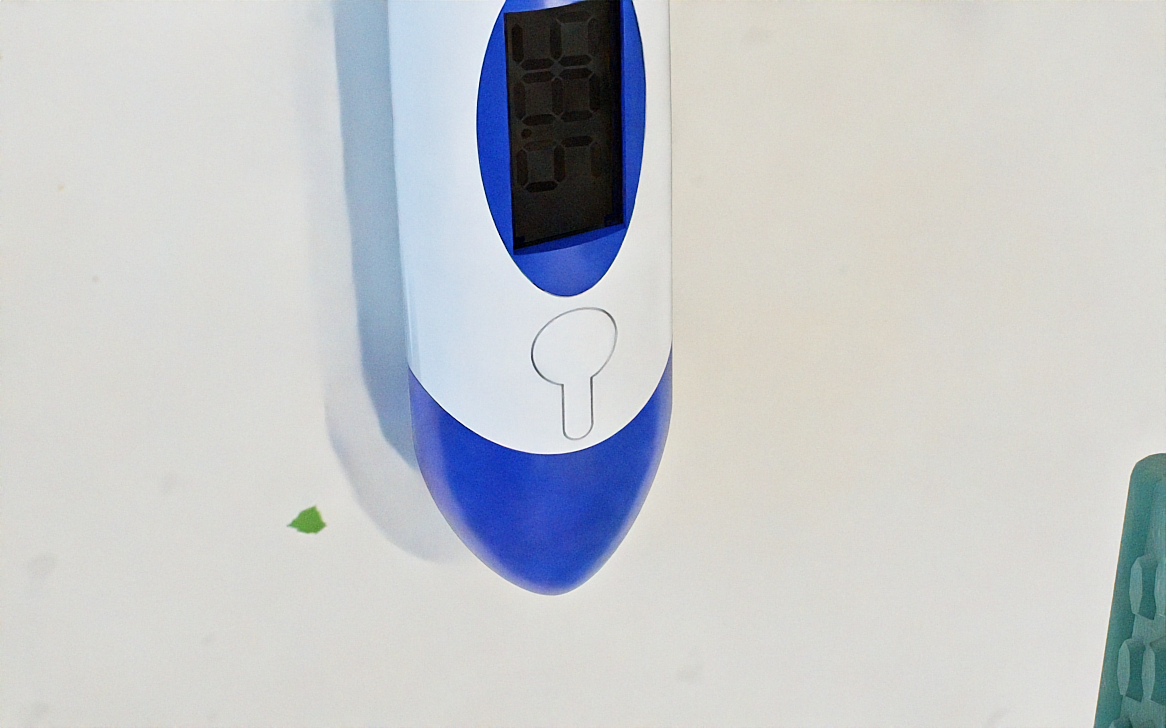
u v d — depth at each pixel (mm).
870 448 247
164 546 225
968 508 256
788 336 237
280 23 203
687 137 222
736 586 250
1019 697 272
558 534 221
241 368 218
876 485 250
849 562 254
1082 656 272
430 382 214
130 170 205
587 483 218
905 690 265
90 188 205
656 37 201
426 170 202
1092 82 234
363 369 222
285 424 223
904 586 258
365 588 235
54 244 206
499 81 197
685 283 230
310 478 226
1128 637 140
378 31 207
